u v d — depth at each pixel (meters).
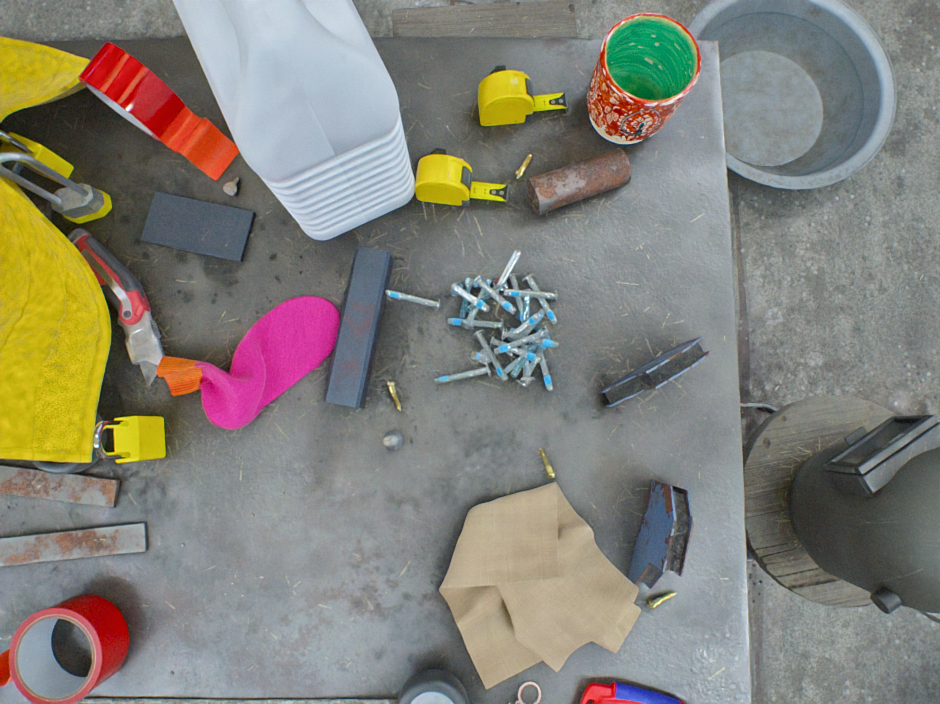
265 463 0.525
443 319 0.541
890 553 0.635
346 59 0.320
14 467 0.519
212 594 0.511
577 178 0.523
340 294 0.544
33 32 1.441
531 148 0.562
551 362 0.537
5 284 0.533
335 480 0.523
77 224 0.552
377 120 0.379
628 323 0.541
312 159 0.388
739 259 1.376
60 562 0.514
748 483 0.867
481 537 0.499
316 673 0.503
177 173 0.558
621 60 0.541
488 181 0.558
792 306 1.358
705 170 0.560
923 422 0.664
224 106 0.348
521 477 0.524
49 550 0.510
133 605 0.509
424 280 0.546
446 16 1.311
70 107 0.567
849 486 0.691
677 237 0.551
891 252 1.375
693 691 0.502
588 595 0.492
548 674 0.503
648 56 0.531
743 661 0.505
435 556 0.515
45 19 1.446
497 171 0.559
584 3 1.452
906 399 1.332
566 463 0.525
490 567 0.495
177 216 0.547
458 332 0.540
